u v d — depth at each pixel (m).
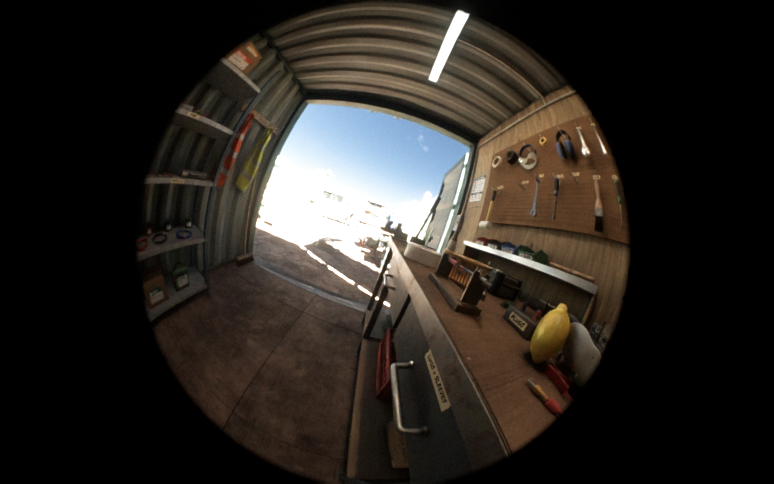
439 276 0.402
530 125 0.533
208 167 0.617
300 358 0.795
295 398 0.469
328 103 1.434
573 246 0.298
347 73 0.908
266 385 0.443
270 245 2.443
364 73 0.901
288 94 1.028
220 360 0.352
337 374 0.794
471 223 1.321
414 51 0.495
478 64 0.390
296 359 0.769
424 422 0.107
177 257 0.447
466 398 0.077
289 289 1.548
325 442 0.239
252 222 1.577
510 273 0.702
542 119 0.378
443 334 0.173
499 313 0.283
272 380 0.504
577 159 0.197
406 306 0.441
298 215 5.092
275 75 0.451
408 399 0.177
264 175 1.481
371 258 4.340
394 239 1.206
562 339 0.067
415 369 0.218
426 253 0.576
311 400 0.507
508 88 0.454
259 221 3.546
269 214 3.498
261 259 1.831
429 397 0.140
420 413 0.128
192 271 0.619
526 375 0.077
